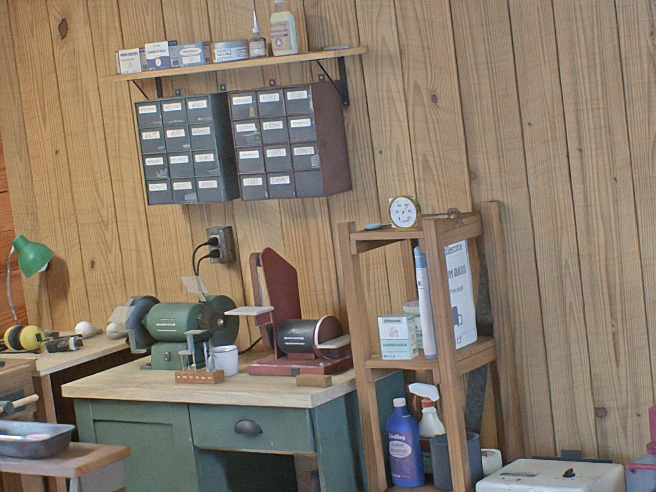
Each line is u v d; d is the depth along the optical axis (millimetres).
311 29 5024
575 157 4589
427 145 4858
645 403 4593
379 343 5077
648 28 4400
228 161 5166
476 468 4671
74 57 5602
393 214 4574
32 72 5727
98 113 5582
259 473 5181
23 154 5820
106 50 5514
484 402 4896
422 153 4872
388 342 4665
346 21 4946
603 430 4683
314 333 4887
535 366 4775
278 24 4943
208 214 5380
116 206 5607
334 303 5150
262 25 5127
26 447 3170
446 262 4521
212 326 5159
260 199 5057
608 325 4618
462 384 4929
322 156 4916
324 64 5018
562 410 4749
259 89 4994
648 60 4415
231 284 5375
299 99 5003
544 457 4700
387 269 5015
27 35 5711
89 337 5626
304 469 5306
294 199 5170
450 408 4550
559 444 4773
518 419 4811
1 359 5186
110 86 5530
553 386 4752
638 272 4538
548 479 4485
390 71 4887
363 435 4737
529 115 4649
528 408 4812
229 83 5240
